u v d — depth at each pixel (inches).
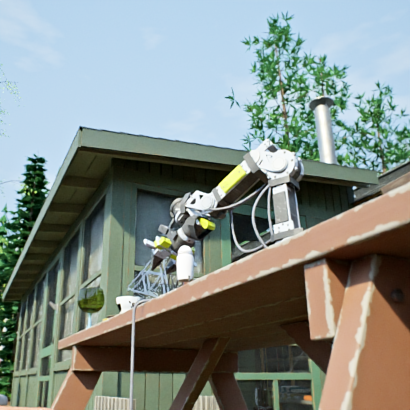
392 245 18.08
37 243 202.24
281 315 36.20
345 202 168.68
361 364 16.86
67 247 187.48
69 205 163.27
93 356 63.60
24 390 247.31
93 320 127.06
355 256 19.63
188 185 137.58
